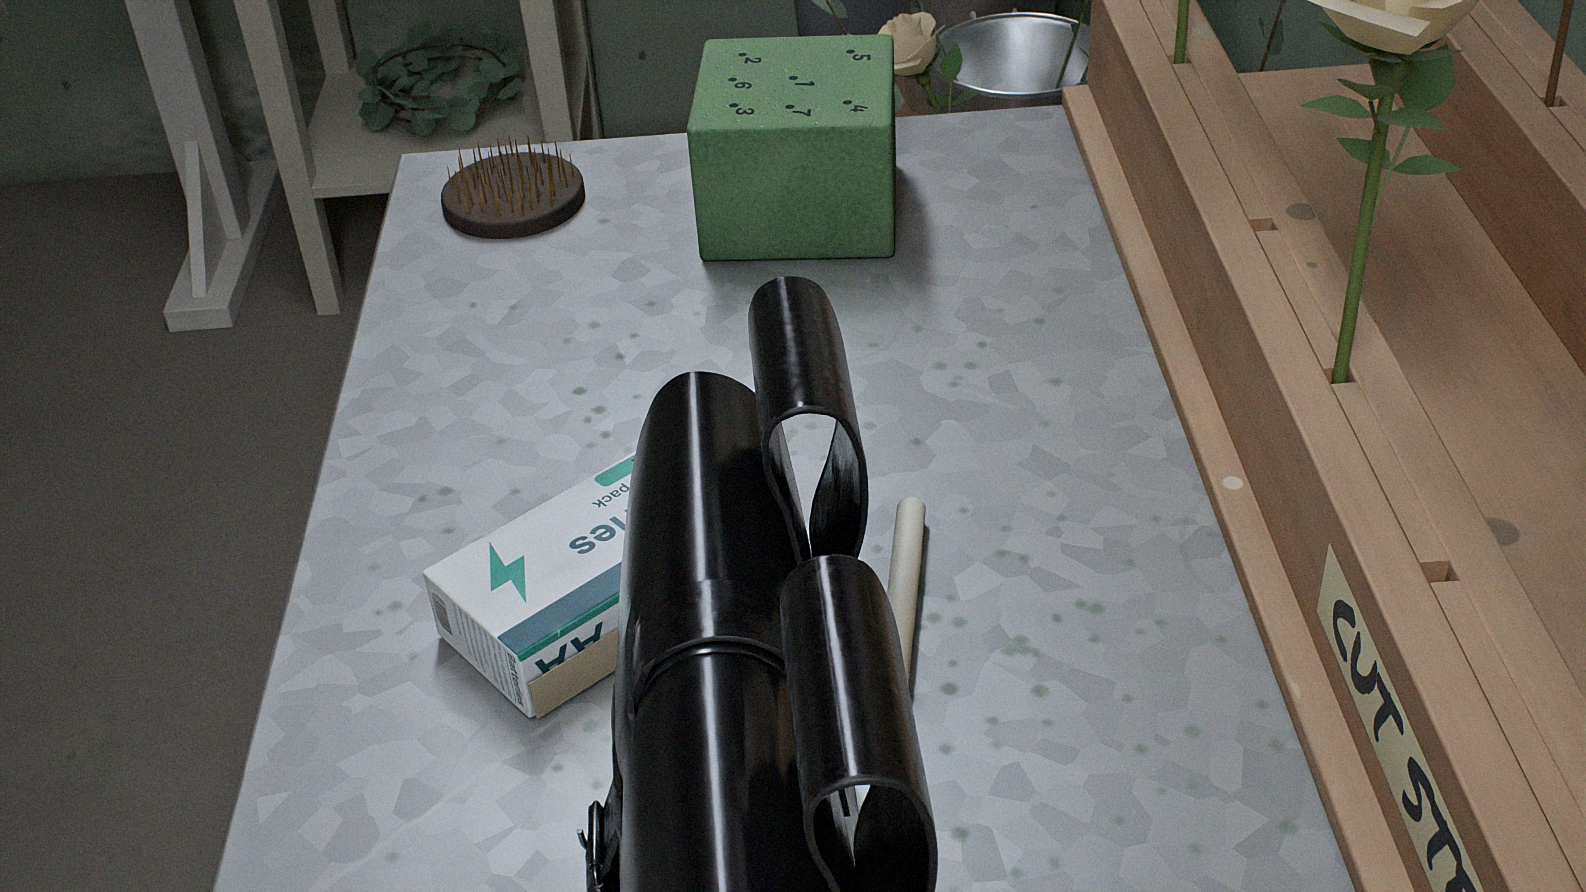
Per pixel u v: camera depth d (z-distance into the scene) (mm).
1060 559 634
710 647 394
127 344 2411
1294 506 589
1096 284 773
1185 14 776
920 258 798
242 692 1870
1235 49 1549
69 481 2177
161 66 2372
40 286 2544
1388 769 512
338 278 2440
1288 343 615
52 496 2155
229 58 2681
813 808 316
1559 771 460
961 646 602
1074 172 851
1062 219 817
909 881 355
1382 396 588
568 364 748
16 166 2776
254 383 2321
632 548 444
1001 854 532
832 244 795
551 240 829
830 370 415
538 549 606
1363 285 743
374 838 551
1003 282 779
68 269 2577
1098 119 871
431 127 2371
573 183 852
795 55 811
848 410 409
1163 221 751
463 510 675
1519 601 509
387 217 855
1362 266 569
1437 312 724
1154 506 654
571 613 580
